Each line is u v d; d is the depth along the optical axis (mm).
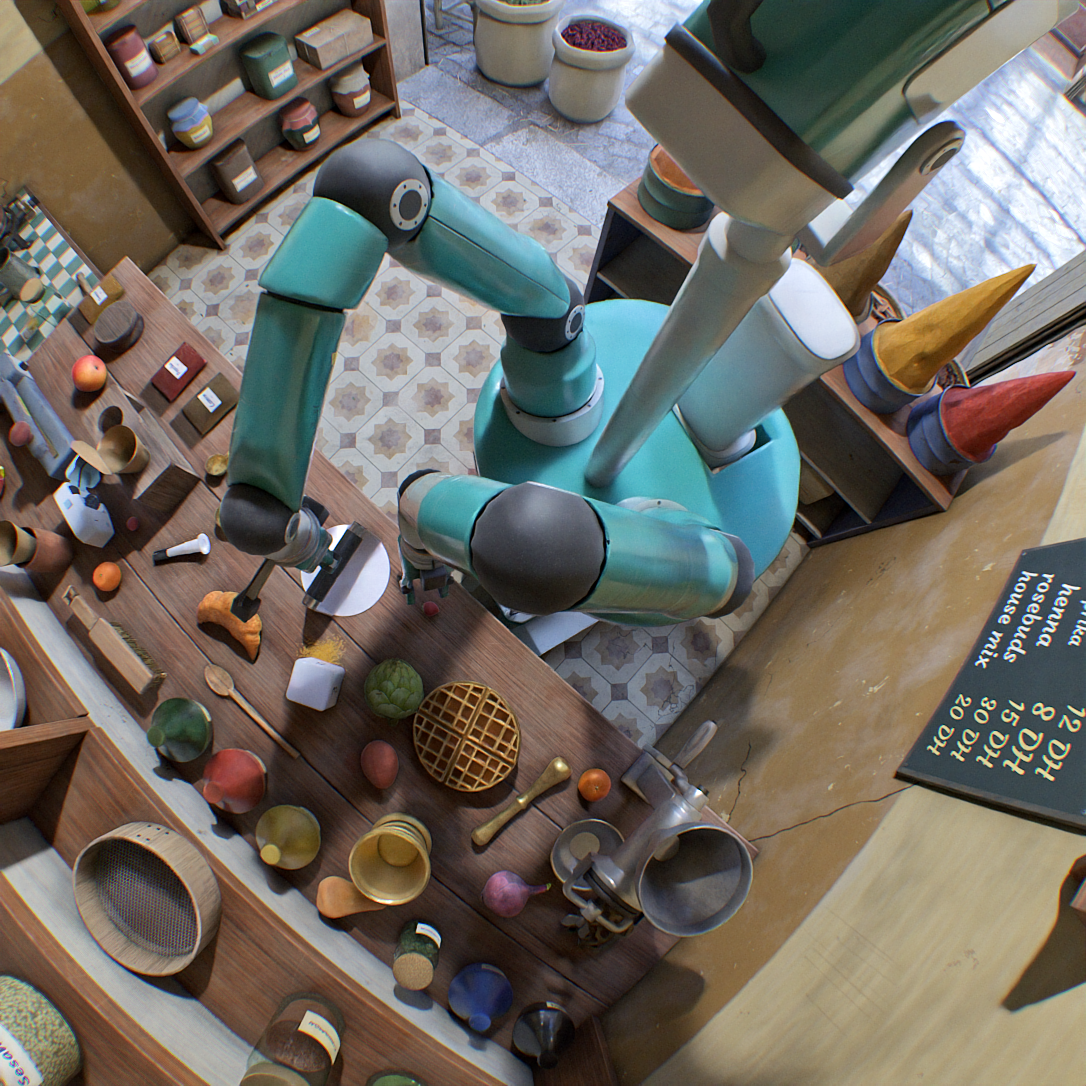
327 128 1861
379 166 347
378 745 835
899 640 1013
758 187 175
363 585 909
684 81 168
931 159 169
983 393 982
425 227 403
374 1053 486
